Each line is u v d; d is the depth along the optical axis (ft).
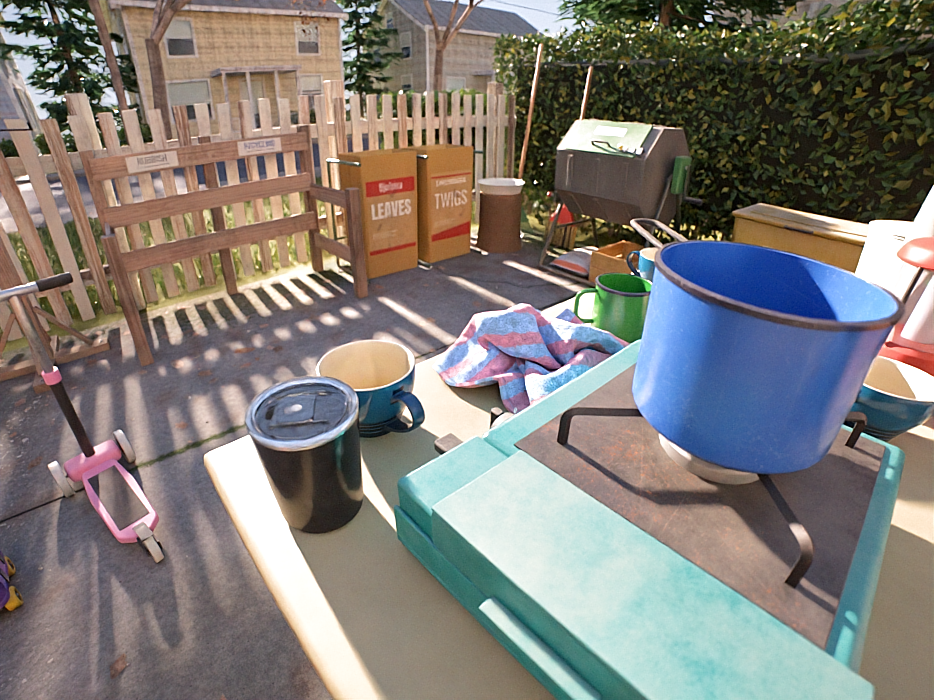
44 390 5.930
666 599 0.721
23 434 5.096
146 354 6.539
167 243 7.808
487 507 0.926
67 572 3.485
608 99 10.137
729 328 0.781
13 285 5.893
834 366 0.727
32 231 6.715
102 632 3.062
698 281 1.160
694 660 0.627
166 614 3.214
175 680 2.799
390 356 1.689
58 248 7.035
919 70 6.226
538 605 0.733
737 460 0.861
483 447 1.158
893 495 0.953
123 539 3.578
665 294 0.915
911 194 6.645
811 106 7.294
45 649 2.953
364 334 7.421
